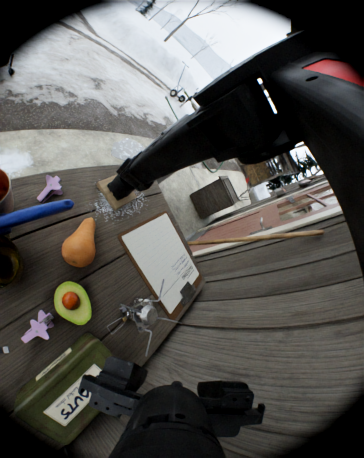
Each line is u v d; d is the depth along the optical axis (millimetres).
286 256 517
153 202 519
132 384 118
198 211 2359
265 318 315
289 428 91
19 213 175
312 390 121
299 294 322
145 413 54
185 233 1976
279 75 55
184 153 175
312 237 516
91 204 350
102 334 279
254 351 254
